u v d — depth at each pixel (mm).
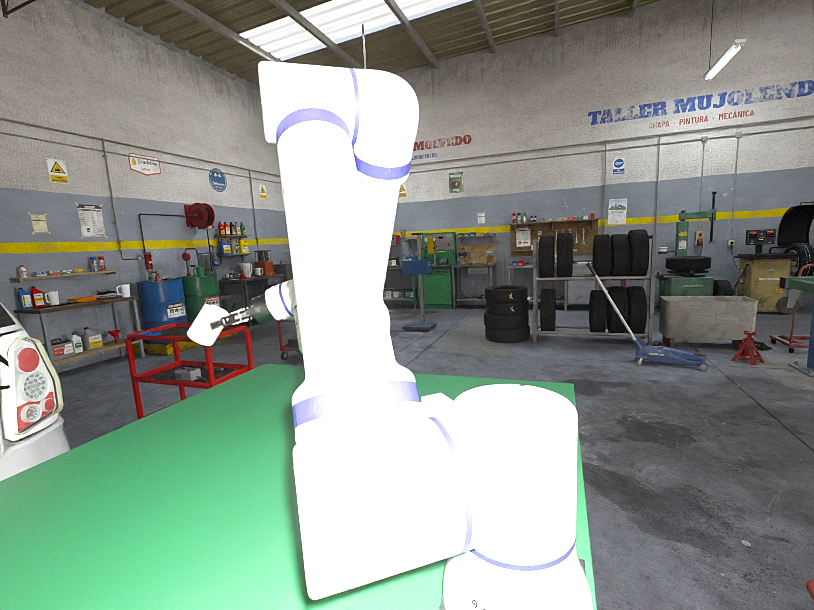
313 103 608
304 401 458
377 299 533
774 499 2079
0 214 4575
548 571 478
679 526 1926
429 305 8404
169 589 628
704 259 6226
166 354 5682
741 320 4468
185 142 6818
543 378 4004
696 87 6741
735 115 6626
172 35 6274
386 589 607
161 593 621
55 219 5073
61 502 867
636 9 6845
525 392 559
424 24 6716
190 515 802
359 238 551
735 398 3311
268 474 933
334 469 418
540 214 7898
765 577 1624
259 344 6067
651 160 7127
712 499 2104
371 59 7709
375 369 462
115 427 3379
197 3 5633
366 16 6355
